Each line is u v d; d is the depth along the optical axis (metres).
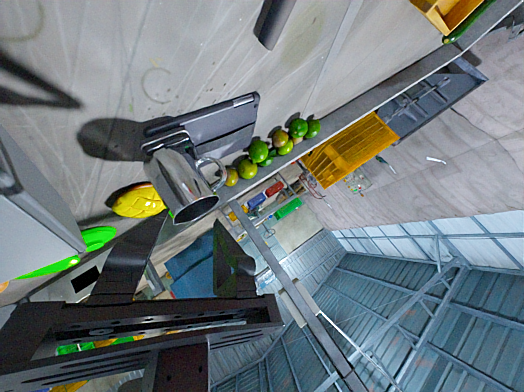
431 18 0.308
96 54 0.134
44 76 0.128
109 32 0.128
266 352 6.694
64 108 0.151
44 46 0.116
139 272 0.097
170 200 0.198
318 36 0.252
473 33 0.630
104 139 0.195
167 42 0.154
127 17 0.127
